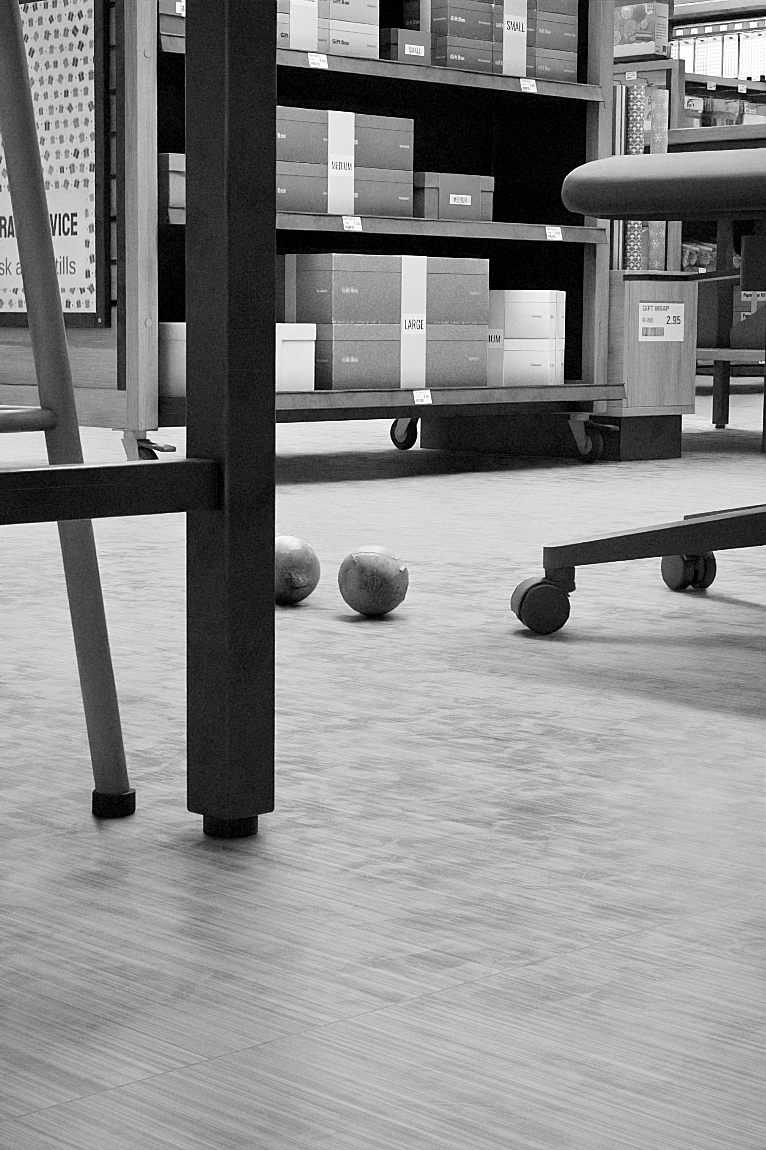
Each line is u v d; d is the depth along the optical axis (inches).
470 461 190.65
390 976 41.72
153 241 153.99
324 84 172.34
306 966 42.31
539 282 192.24
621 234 191.32
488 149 193.63
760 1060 37.15
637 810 55.95
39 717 68.18
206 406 51.54
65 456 53.69
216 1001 40.11
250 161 50.84
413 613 92.75
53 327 53.31
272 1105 34.85
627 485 164.70
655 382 193.22
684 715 69.40
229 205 50.54
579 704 71.23
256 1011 39.55
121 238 154.49
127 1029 38.50
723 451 207.94
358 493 155.28
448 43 174.47
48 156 159.39
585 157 187.50
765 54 486.51
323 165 164.74
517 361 181.37
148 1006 39.79
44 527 128.78
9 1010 39.50
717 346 218.05
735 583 104.17
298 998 40.33
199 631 52.34
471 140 192.54
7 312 164.36
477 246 187.68
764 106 381.46
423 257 169.37
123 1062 36.80
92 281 156.80
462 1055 37.29
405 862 50.43
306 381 162.12
